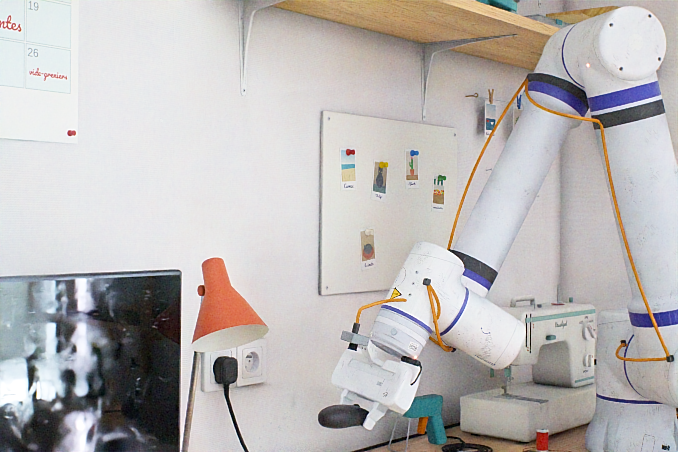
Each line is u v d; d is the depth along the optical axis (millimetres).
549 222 2880
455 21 2096
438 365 2447
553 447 2223
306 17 2049
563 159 2925
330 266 2105
